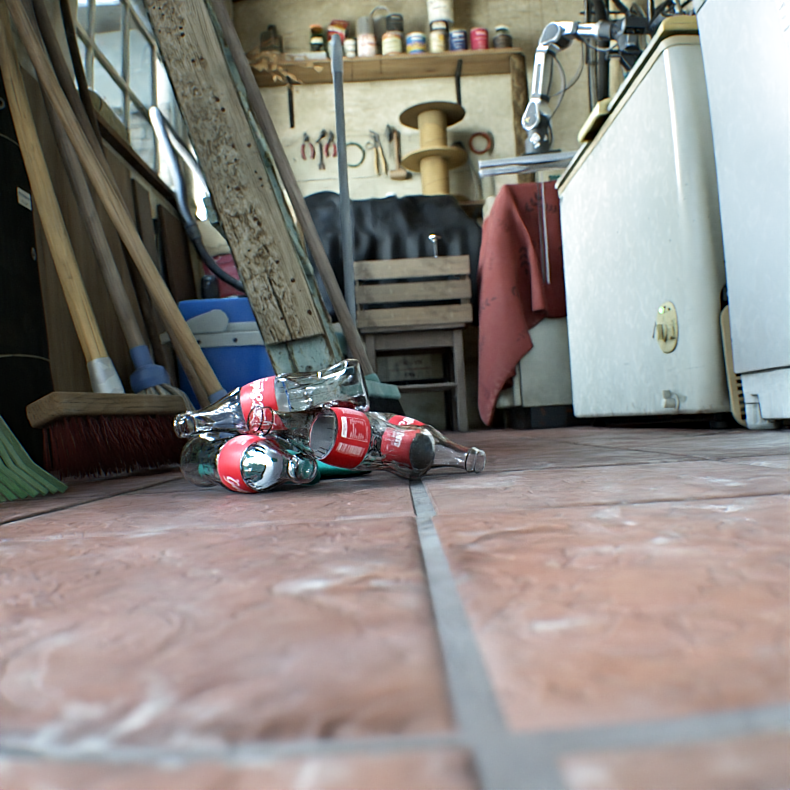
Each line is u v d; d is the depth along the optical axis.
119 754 0.127
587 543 0.296
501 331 2.667
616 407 2.077
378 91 4.272
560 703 0.135
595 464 0.726
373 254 3.384
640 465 0.690
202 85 1.415
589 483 0.543
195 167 3.158
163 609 0.227
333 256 3.376
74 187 1.316
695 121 1.536
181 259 2.784
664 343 1.675
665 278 1.658
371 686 0.149
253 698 0.146
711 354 1.514
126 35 2.691
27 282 1.304
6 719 0.137
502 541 0.311
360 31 4.056
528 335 2.667
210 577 0.273
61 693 0.153
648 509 0.386
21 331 1.263
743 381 1.392
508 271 2.701
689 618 0.183
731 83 1.326
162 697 0.149
